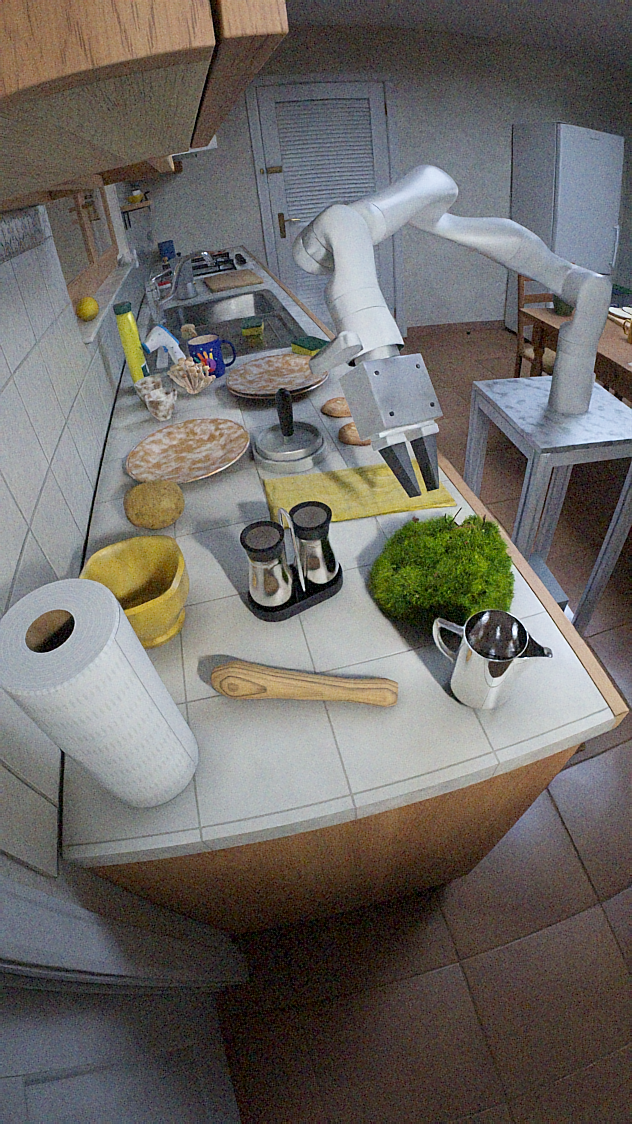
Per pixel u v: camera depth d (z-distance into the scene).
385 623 0.606
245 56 0.102
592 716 0.480
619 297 3.439
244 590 0.668
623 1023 0.739
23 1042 0.315
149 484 0.752
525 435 0.985
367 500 0.779
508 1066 0.732
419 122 2.607
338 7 1.719
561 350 0.957
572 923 0.963
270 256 3.152
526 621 0.583
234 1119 0.666
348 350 0.532
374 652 0.577
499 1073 0.724
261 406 1.061
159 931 0.613
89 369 0.984
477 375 3.165
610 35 1.607
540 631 0.570
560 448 0.940
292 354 1.194
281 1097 0.739
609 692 0.494
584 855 1.086
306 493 0.807
